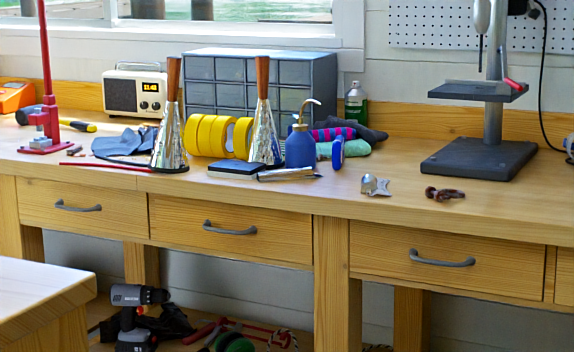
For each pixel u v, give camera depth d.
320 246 2.009
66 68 3.076
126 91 2.832
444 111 2.467
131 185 2.167
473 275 1.856
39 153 2.375
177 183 2.102
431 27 2.426
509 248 1.806
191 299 3.062
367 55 2.556
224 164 2.136
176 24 2.897
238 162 2.155
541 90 2.354
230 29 2.809
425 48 2.472
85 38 2.996
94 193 2.280
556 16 2.269
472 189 1.970
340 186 2.012
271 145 2.178
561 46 2.281
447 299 2.620
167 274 3.085
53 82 3.089
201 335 2.795
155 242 2.232
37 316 0.897
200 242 2.161
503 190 1.958
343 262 1.991
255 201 2.013
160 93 2.776
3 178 2.416
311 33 2.684
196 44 2.797
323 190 1.980
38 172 2.298
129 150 2.386
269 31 2.747
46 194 2.357
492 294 1.851
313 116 2.464
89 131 2.659
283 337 2.710
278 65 2.480
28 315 0.884
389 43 2.492
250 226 2.080
